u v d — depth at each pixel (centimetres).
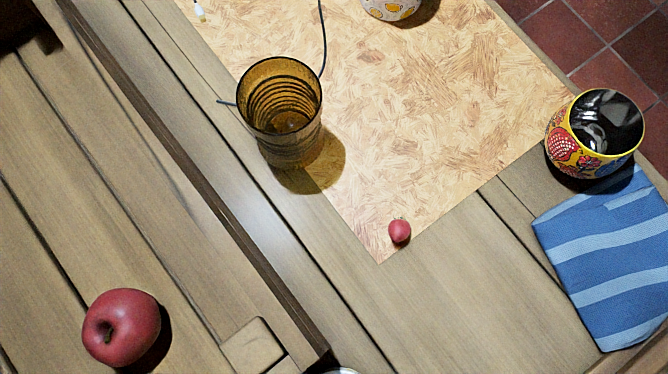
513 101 61.9
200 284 54.8
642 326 52.7
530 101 61.9
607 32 152.9
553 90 62.3
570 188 59.2
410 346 54.5
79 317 53.8
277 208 58.4
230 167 59.5
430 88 62.3
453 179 59.3
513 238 57.7
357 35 64.1
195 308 55.3
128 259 55.4
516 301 55.9
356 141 60.4
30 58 61.5
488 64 63.2
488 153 60.2
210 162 59.6
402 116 61.3
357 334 54.8
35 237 56.0
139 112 33.2
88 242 55.9
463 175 59.4
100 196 57.2
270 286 31.1
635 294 53.2
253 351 27.6
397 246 57.2
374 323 55.1
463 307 55.6
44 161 58.2
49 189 57.4
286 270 56.5
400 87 62.3
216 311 54.1
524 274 56.6
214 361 52.8
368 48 63.6
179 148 50.2
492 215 58.3
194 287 54.7
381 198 58.6
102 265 55.2
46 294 54.4
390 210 58.2
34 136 59.0
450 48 63.7
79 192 57.3
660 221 57.4
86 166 58.1
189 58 63.1
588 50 151.3
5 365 52.6
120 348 47.4
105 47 59.8
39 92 60.4
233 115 61.2
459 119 61.2
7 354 52.9
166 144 35.4
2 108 59.8
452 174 59.4
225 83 62.3
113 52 63.1
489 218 58.2
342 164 59.6
